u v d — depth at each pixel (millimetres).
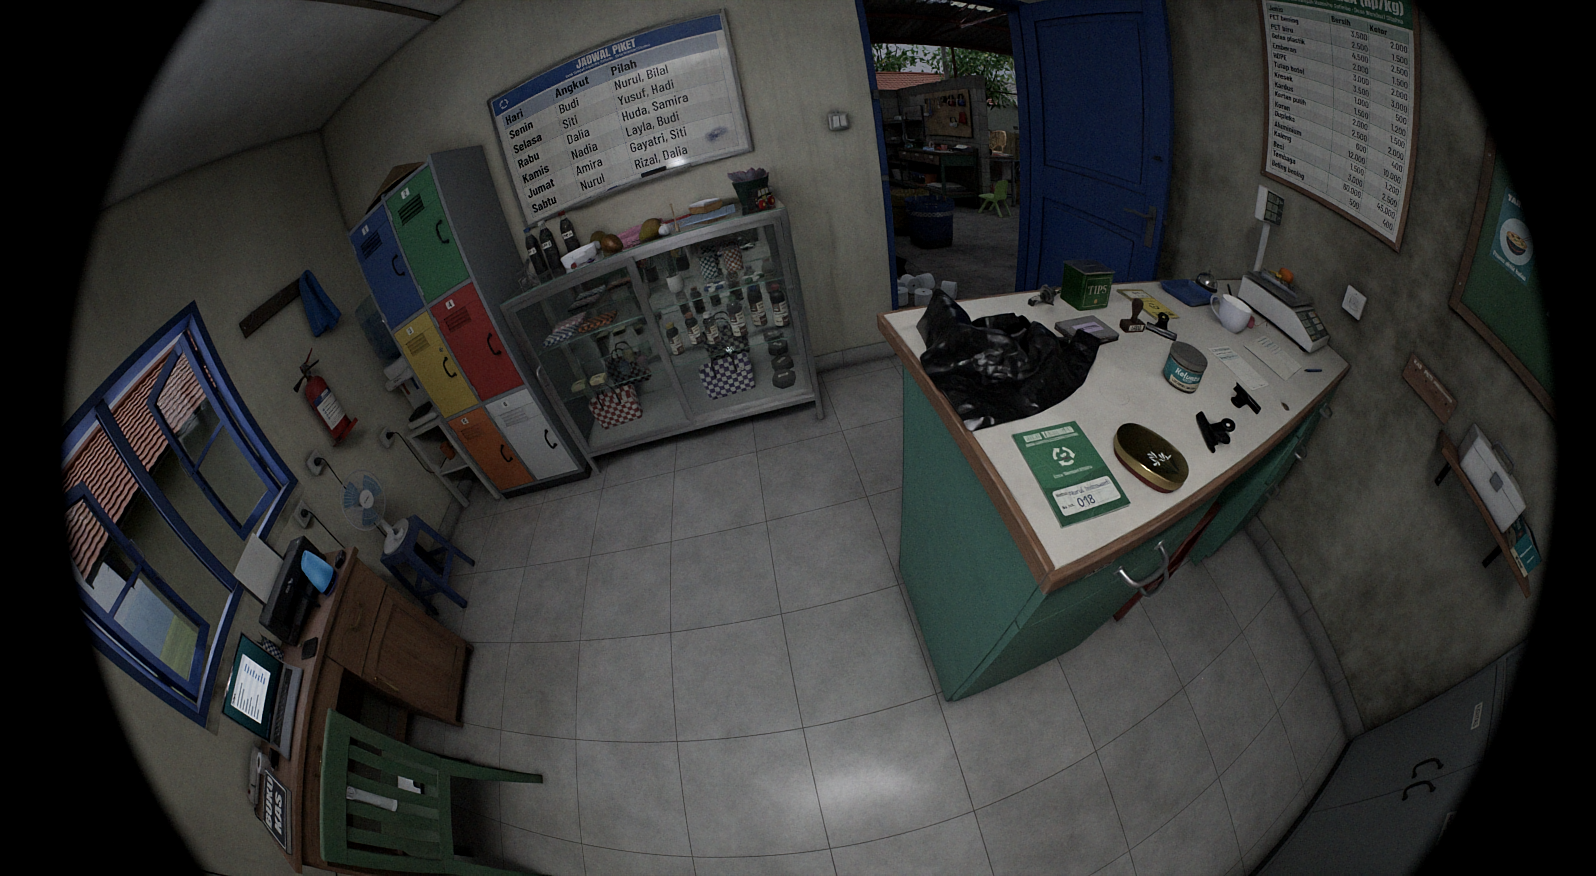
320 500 801
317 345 823
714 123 1303
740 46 1088
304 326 720
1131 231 1164
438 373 1300
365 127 622
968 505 603
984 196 4431
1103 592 506
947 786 767
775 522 1553
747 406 1856
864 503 1556
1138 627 939
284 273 525
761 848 689
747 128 1344
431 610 1286
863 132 1439
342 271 936
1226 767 432
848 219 1717
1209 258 963
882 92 5542
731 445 1916
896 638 1144
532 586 1434
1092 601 521
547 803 740
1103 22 646
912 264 3306
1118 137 978
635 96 1136
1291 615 641
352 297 1045
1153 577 407
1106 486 390
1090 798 600
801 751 917
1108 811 543
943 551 783
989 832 627
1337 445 494
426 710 755
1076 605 495
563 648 1213
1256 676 587
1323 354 459
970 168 4639
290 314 615
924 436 755
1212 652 749
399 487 1375
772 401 1865
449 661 1004
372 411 1232
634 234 1392
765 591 1339
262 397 481
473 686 1052
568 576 1464
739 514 1607
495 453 1658
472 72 770
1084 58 868
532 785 782
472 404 1454
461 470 1955
